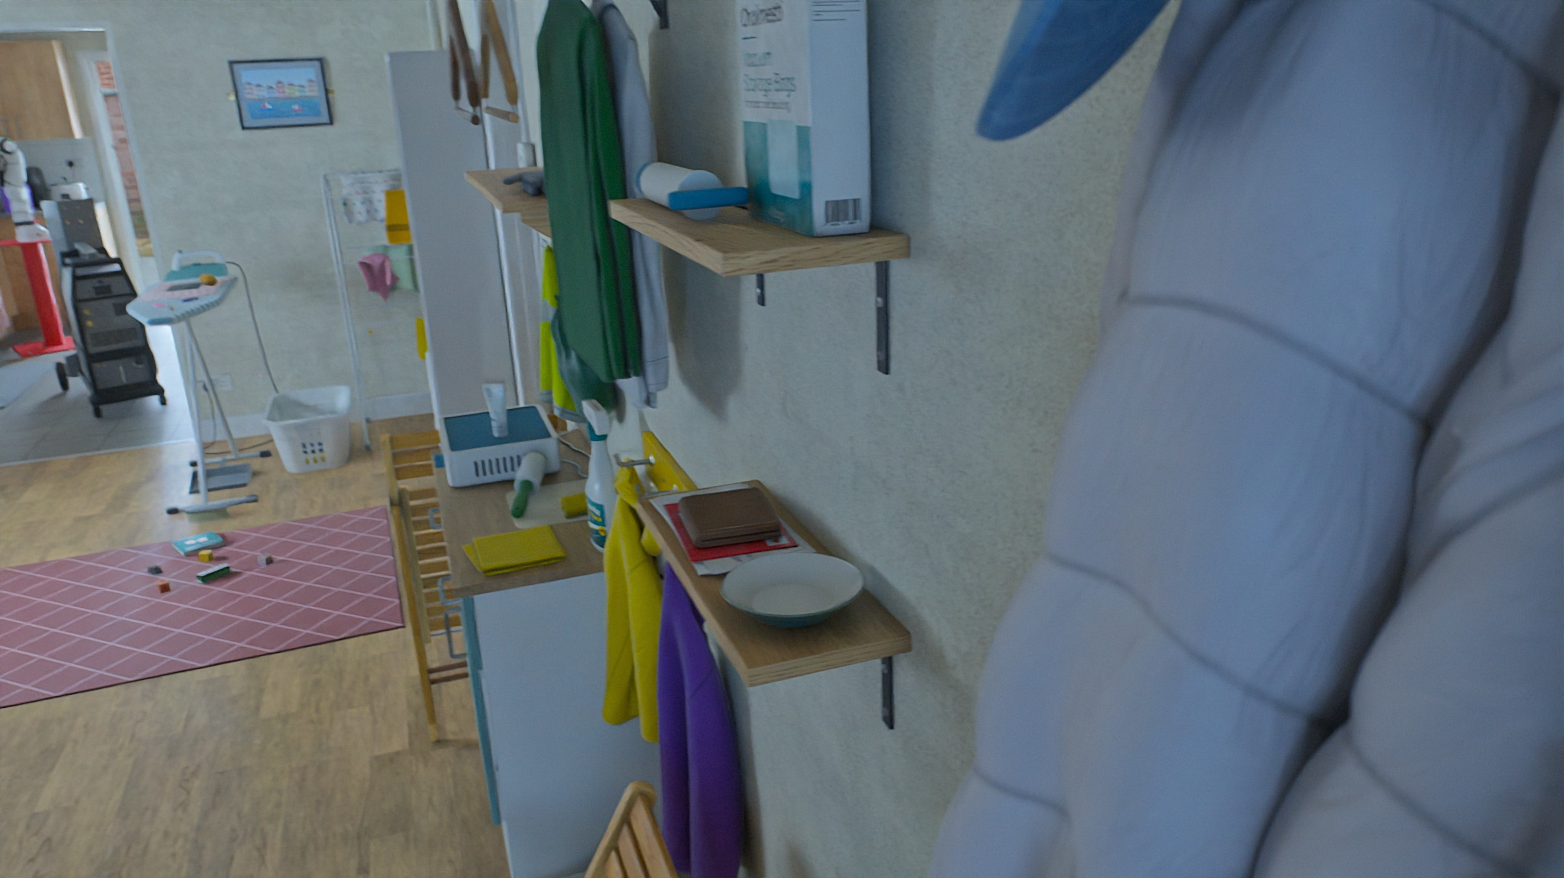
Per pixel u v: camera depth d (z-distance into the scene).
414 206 3.866
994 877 0.384
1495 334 0.276
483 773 2.842
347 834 2.632
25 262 7.807
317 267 5.619
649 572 1.794
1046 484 0.706
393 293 5.777
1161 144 0.354
